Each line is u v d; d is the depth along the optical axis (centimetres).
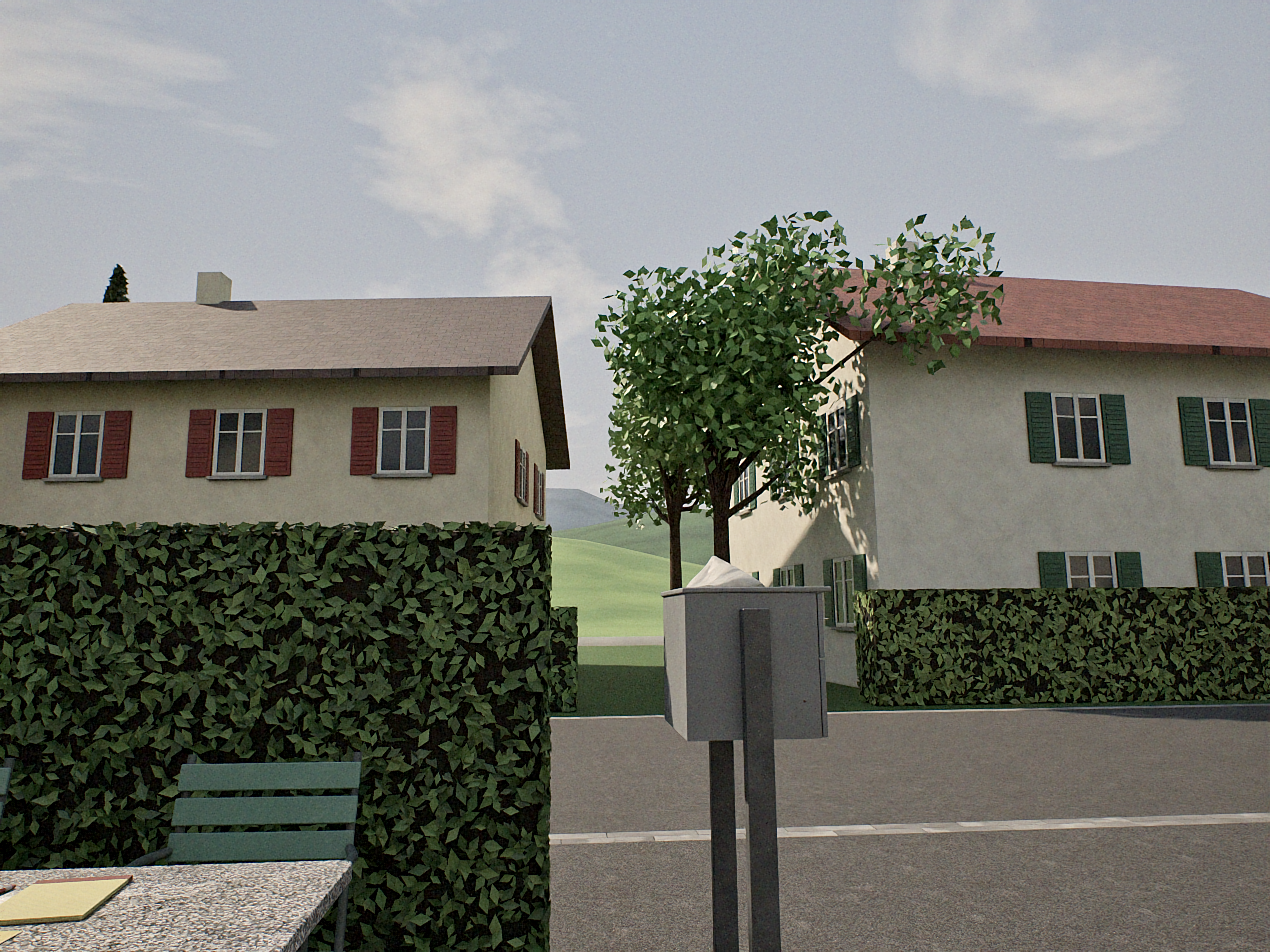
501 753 243.0
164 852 203.8
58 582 239.4
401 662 244.5
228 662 239.6
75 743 234.3
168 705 236.3
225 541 245.9
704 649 192.8
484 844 238.8
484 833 239.3
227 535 246.8
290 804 210.5
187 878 153.1
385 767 239.0
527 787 241.4
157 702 237.6
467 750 241.4
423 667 244.9
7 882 151.7
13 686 233.7
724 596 195.1
